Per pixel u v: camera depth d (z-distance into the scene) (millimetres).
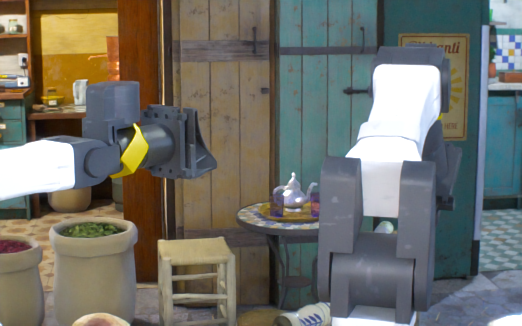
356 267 662
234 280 3281
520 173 5423
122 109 1078
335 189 660
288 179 3630
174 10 3588
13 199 5356
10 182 952
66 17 5730
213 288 3769
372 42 3559
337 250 664
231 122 3641
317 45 3539
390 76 791
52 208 5708
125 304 3456
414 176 639
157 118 1173
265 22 3574
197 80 3599
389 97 755
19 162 959
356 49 3555
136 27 3948
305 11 3509
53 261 4517
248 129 3651
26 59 5700
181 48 3570
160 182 4088
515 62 5838
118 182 5557
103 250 3338
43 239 4947
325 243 667
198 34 3565
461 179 3994
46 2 5690
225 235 3727
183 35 3562
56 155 994
